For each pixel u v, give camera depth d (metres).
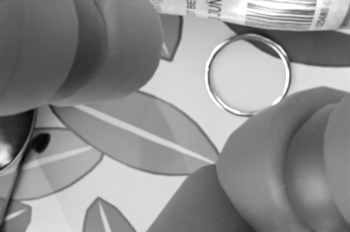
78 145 0.234
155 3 0.156
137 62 0.081
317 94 0.069
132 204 0.243
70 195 0.246
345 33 0.195
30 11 0.051
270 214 0.067
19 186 0.248
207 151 0.226
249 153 0.070
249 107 0.214
